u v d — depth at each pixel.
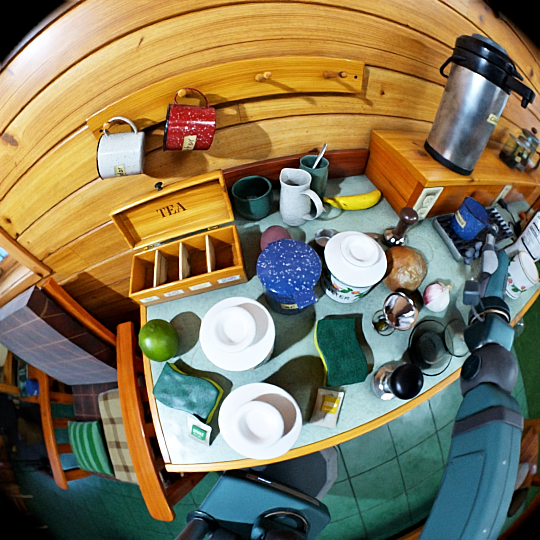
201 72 0.226
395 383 0.229
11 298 0.418
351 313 0.362
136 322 0.994
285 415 0.218
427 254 0.410
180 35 0.159
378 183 0.495
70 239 0.418
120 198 0.401
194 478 0.622
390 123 0.407
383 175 0.461
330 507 0.716
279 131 0.393
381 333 0.338
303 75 0.271
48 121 0.160
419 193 0.366
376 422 0.272
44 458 0.618
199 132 0.269
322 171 0.416
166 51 0.177
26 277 0.402
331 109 0.362
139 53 0.158
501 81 0.105
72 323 0.477
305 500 0.328
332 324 0.329
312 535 0.253
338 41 0.216
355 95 0.333
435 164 0.350
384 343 0.333
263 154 0.437
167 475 0.562
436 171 0.337
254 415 0.214
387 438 0.901
